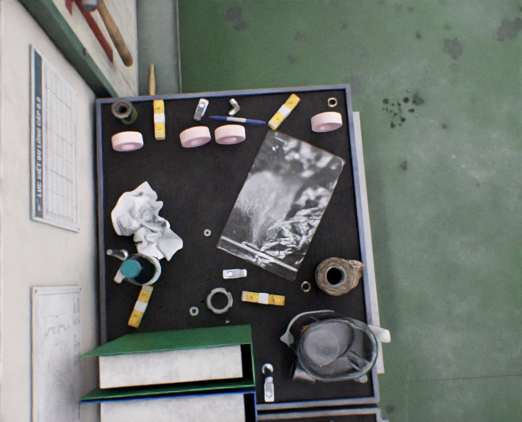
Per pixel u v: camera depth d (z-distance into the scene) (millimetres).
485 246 2101
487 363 2036
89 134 1126
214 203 1127
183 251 1113
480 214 2119
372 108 2185
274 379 1074
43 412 775
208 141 1128
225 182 1133
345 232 1116
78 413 928
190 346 780
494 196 2129
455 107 2184
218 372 783
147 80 1580
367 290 1089
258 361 1079
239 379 815
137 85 1551
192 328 1090
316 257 1109
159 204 1101
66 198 935
